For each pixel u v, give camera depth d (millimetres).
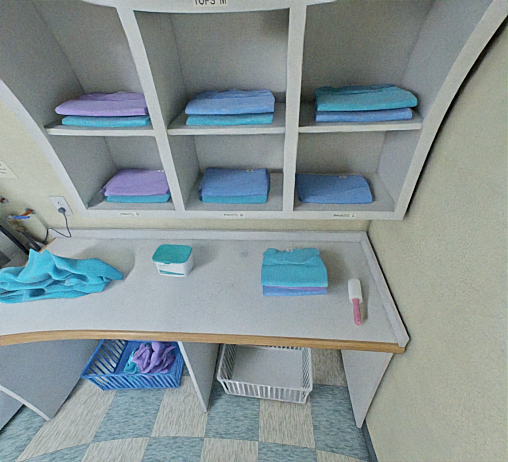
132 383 1757
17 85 915
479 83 745
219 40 1005
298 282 1194
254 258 1447
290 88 789
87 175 1157
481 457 807
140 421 1696
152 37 834
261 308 1201
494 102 697
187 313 1199
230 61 1041
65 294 1288
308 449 1560
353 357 1648
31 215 1597
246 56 1027
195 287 1311
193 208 1095
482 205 691
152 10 715
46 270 1227
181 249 1368
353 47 991
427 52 904
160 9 711
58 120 1018
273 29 975
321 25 961
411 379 1034
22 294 1316
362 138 1181
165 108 919
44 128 942
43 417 1749
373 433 1467
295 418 1658
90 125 949
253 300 1236
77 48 1071
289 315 1168
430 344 903
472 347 742
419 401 1001
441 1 902
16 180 1459
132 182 1170
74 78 1111
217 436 1613
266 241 1551
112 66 1087
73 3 1007
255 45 1005
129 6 717
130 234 1607
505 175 645
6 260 1628
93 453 1636
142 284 1342
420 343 959
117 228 1613
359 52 999
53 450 1684
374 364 1306
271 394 1756
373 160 1237
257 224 1518
